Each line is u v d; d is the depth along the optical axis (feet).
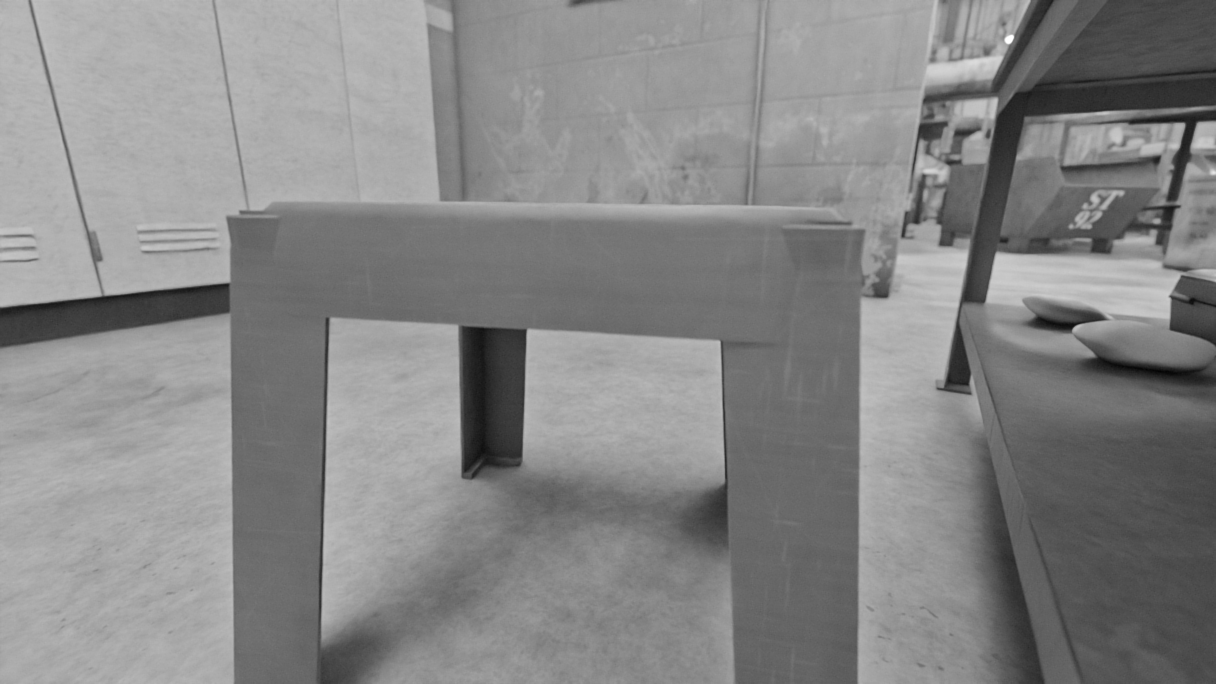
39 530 1.481
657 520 1.562
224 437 2.068
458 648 1.108
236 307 0.793
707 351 3.347
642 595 1.263
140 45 3.472
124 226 3.537
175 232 3.781
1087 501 0.850
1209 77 2.054
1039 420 1.171
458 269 0.712
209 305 4.166
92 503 1.614
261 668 0.903
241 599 0.886
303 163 4.474
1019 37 1.636
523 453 1.966
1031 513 0.815
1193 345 1.511
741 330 0.655
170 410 2.322
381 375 2.817
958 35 34.948
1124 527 0.782
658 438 2.105
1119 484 0.904
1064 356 1.676
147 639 1.121
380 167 5.097
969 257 2.507
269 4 4.081
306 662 0.883
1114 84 2.190
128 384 2.636
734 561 0.709
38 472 1.790
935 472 1.863
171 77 3.634
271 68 4.158
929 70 13.920
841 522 0.671
